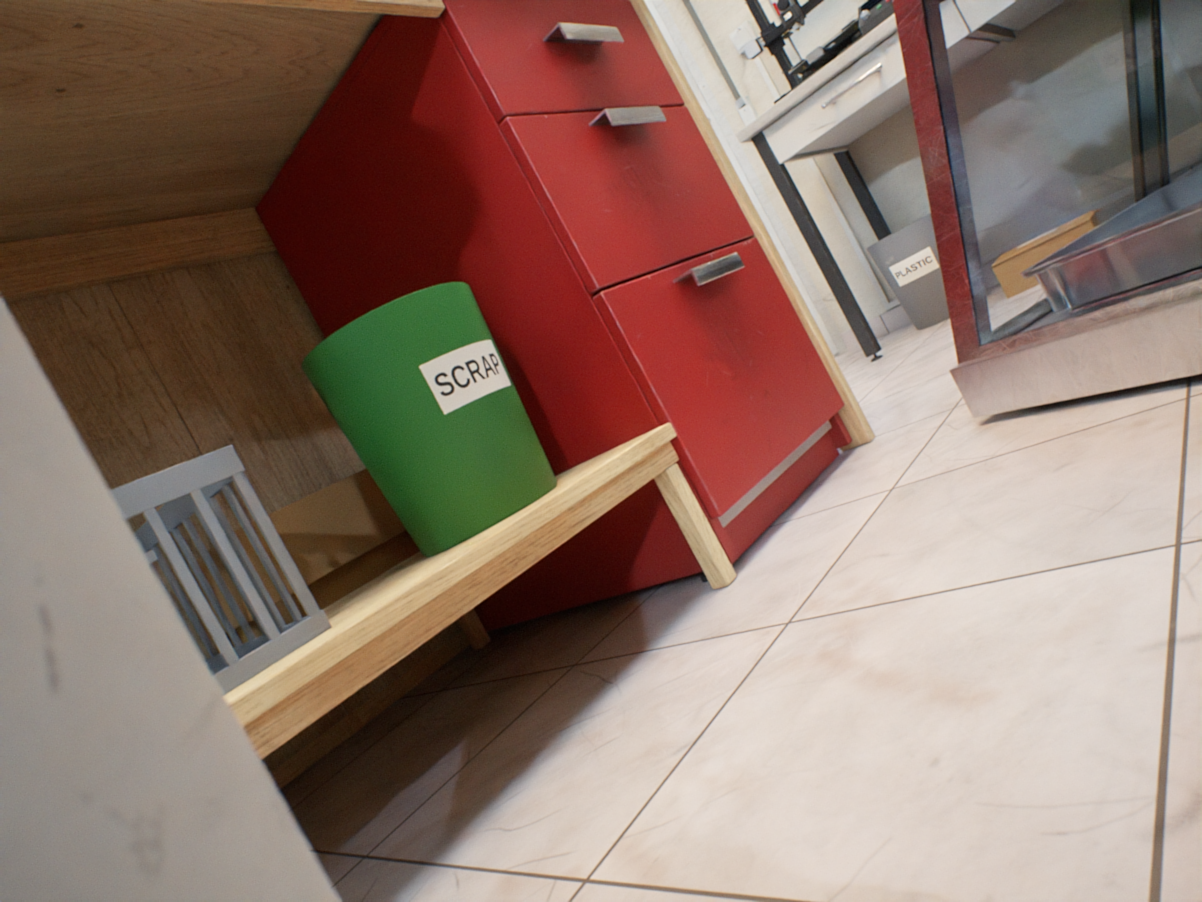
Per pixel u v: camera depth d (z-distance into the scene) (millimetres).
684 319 995
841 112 1964
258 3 722
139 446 1061
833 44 2055
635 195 1016
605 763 618
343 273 1176
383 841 696
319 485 1218
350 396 763
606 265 923
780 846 413
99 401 1046
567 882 484
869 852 375
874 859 369
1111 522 565
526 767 692
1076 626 464
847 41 2091
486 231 972
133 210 1094
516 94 919
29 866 82
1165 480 583
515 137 895
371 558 949
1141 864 295
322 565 892
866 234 2597
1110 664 415
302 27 908
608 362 928
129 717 102
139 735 102
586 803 570
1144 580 473
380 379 750
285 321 1273
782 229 2770
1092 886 297
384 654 591
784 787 462
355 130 1050
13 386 117
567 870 497
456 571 641
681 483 896
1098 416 793
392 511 974
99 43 772
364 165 1064
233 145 1069
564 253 910
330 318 1237
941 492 821
